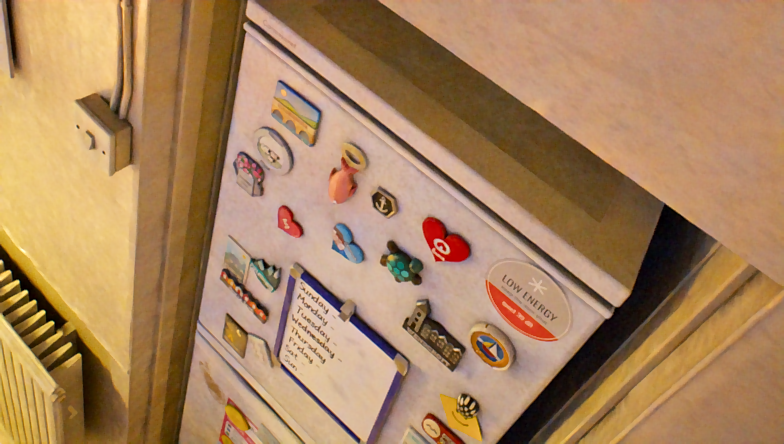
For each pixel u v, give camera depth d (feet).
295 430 3.292
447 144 1.995
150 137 2.576
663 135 1.236
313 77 2.211
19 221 3.867
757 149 1.140
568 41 1.283
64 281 3.775
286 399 3.236
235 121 2.590
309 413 3.143
